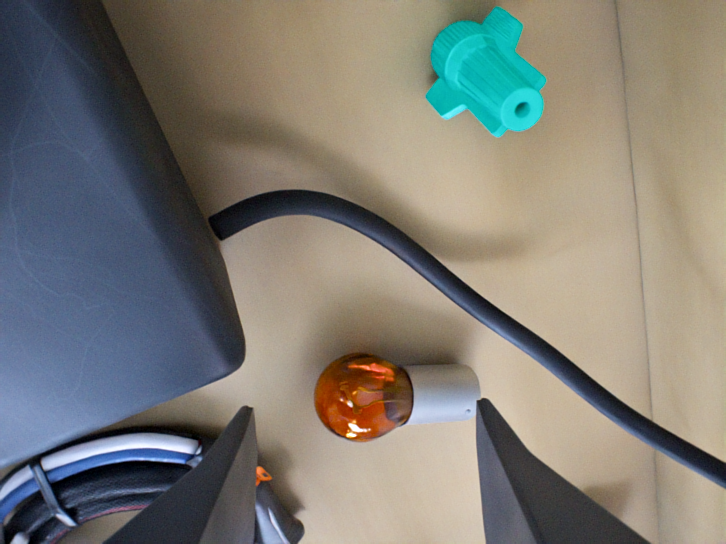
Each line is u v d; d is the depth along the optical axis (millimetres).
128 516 234
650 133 196
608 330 248
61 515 207
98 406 159
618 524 140
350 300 214
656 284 228
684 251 203
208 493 154
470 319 229
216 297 156
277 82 176
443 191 203
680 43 166
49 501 205
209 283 154
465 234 213
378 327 221
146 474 211
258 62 172
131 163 134
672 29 166
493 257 219
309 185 192
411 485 262
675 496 283
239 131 179
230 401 221
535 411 259
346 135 187
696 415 236
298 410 230
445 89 180
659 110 186
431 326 227
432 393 219
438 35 179
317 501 253
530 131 201
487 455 177
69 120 127
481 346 236
